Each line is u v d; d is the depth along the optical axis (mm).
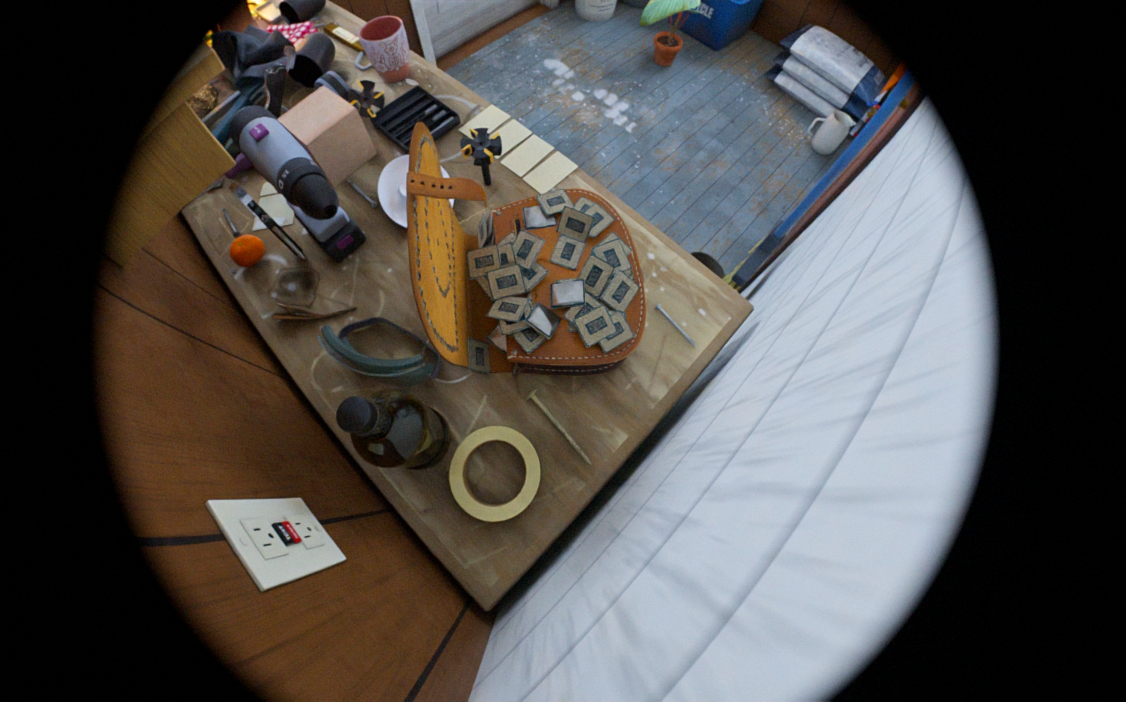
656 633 164
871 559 97
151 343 300
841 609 92
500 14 2080
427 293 361
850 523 117
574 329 491
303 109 577
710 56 2075
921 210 268
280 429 416
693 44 2108
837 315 288
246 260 569
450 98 711
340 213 543
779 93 1990
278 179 386
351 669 220
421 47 1802
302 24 753
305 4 760
